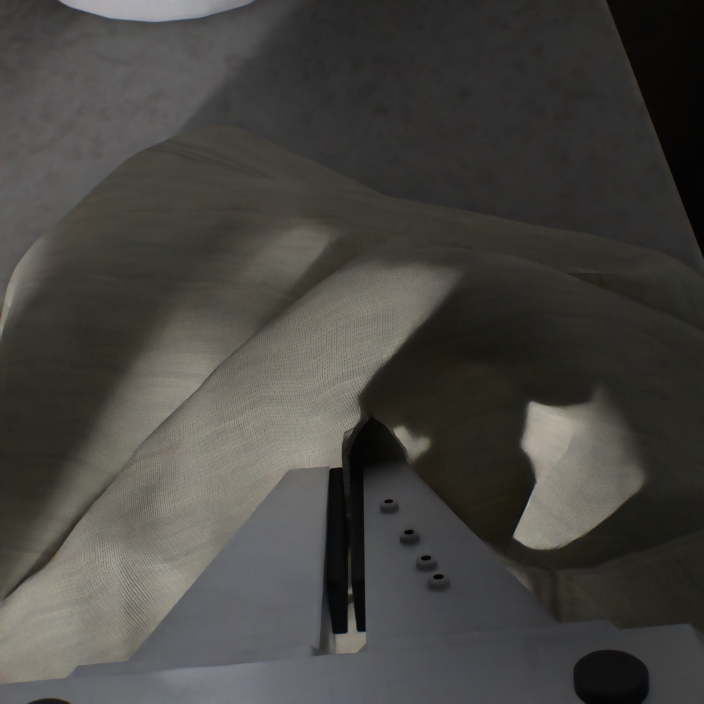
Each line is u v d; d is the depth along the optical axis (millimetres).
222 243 220
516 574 182
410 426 190
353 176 269
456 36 286
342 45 286
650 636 101
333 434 186
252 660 122
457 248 190
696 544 186
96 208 238
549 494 183
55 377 216
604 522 185
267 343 190
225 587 143
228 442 187
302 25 290
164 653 129
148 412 212
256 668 103
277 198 226
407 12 290
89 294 221
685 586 184
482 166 269
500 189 266
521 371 183
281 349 188
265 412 186
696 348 201
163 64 286
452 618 130
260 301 212
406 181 268
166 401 211
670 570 184
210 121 278
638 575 183
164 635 133
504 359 183
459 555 145
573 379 180
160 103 281
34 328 221
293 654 122
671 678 96
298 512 162
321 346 186
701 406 198
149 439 192
